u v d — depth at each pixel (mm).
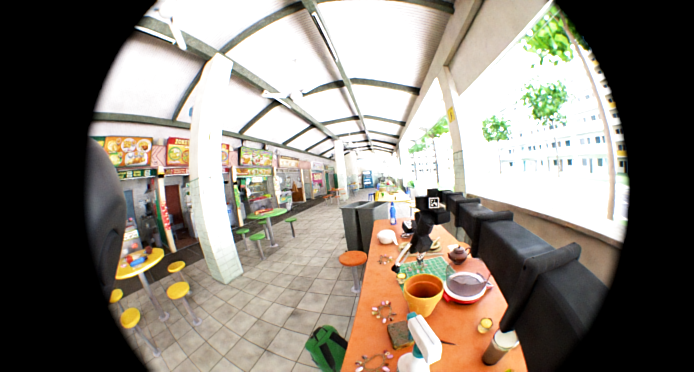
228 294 1309
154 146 1557
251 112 3942
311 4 1001
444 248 888
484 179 1859
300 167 9911
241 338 742
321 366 549
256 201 5884
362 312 496
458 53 1331
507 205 1059
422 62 2322
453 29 1047
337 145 9157
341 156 9183
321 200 10322
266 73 2687
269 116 4694
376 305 527
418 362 152
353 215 2047
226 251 1674
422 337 154
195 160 1368
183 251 2191
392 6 1159
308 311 1260
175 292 576
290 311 1237
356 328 416
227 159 4220
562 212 442
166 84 1020
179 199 4215
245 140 5001
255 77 2404
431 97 2991
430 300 375
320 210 6811
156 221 2172
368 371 239
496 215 131
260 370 487
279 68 2661
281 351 729
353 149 15165
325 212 6280
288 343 829
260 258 2420
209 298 1114
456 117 1889
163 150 1874
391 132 8429
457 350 232
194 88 1756
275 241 3314
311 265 2234
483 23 599
